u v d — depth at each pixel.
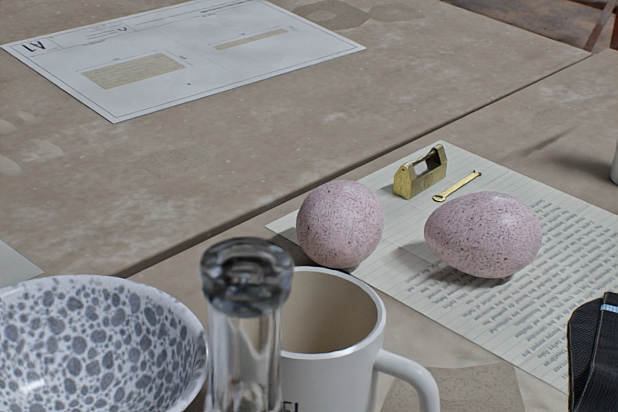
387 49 1.119
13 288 0.630
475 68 1.085
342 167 0.899
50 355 0.643
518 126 0.976
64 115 0.960
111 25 1.143
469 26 1.183
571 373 0.674
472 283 0.758
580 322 0.719
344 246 0.730
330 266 0.747
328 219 0.729
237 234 0.802
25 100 0.983
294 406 0.544
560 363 0.686
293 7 1.213
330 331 0.609
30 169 0.874
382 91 1.029
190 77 1.038
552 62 1.105
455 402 0.650
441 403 0.648
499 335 0.708
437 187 0.873
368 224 0.736
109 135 0.931
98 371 0.644
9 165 0.878
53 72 1.035
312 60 1.084
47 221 0.808
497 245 0.728
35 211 0.820
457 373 0.673
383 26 1.174
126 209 0.827
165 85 1.020
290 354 0.529
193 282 0.747
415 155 0.919
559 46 1.143
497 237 0.727
